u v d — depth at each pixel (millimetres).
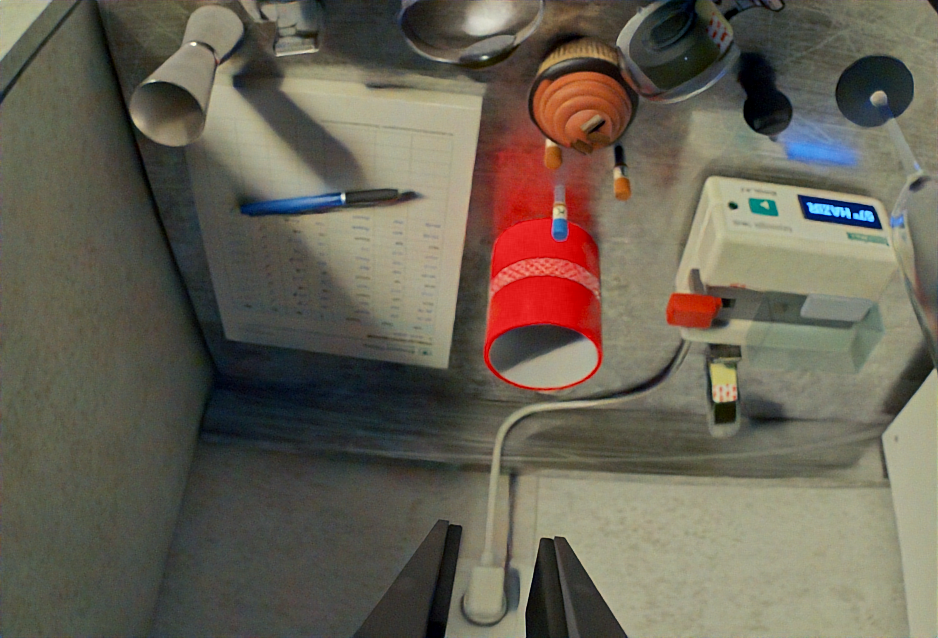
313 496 704
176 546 665
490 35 444
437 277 597
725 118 470
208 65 415
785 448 712
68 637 462
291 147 508
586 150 425
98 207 499
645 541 677
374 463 727
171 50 466
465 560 657
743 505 696
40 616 426
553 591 90
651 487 711
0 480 390
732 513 692
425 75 471
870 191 497
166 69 392
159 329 626
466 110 473
